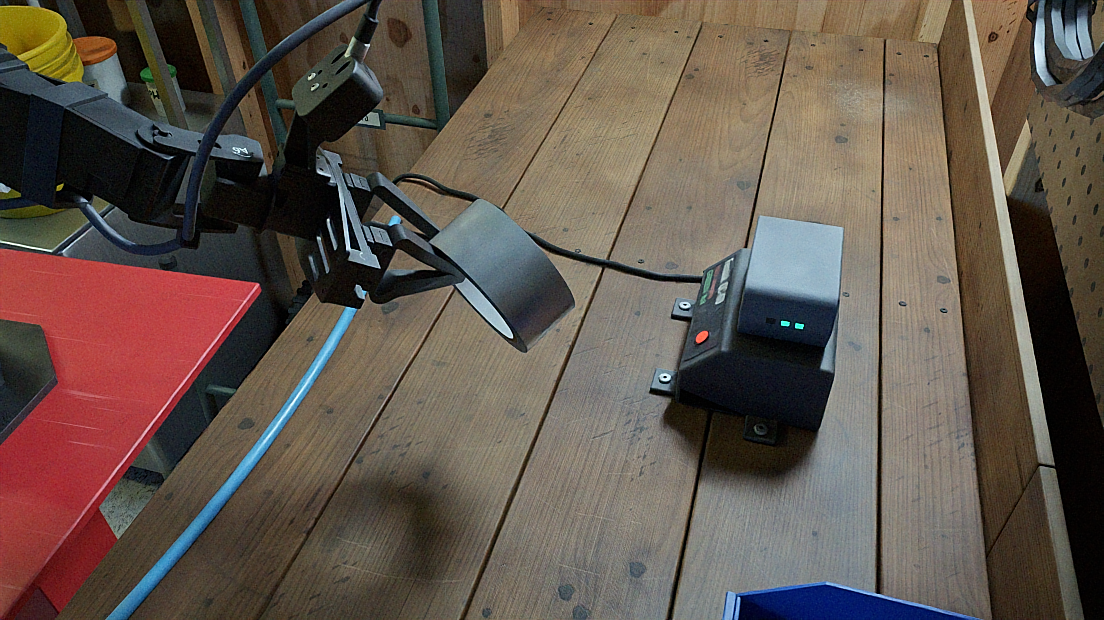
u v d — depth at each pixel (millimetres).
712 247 922
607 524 657
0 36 1446
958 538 643
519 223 962
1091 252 559
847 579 618
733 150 1074
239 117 1751
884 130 1107
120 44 1914
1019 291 702
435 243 586
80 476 709
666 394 759
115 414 760
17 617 939
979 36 1271
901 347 800
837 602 537
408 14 1659
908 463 697
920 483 682
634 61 1272
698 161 1056
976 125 938
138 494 1799
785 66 1250
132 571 635
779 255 693
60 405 770
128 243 547
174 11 1815
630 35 1342
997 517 631
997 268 750
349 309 838
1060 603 497
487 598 612
